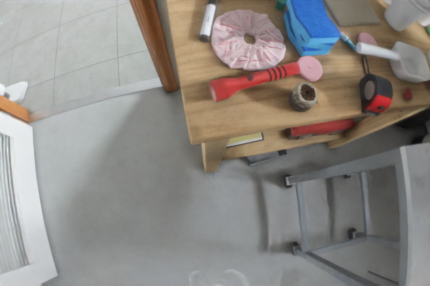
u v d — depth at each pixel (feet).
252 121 1.390
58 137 4.382
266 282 4.073
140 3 2.117
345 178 4.204
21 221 3.478
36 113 4.438
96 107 4.458
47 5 4.853
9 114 3.738
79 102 4.462
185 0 1.501
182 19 1.478
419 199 1.280
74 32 4.699
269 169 4.328
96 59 4.594
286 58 1.445
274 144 3.649
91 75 4.546
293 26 1.348
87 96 4.477
